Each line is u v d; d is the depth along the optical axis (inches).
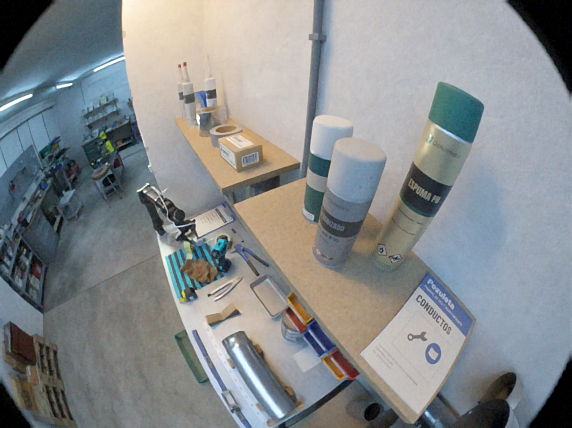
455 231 9.79
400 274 12.21
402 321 9.72
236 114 30.95
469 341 9.54
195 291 41.68
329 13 9.10
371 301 10.99
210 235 53.10
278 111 21.13
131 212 110.09
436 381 6.66
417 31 5.60
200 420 42.05
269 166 21.02
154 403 42.75
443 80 6.43
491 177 6.44
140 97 30.72
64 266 75.60
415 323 9.52
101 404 33.34
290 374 30.55
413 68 7.55
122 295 71.71
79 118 132.87
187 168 50.09
